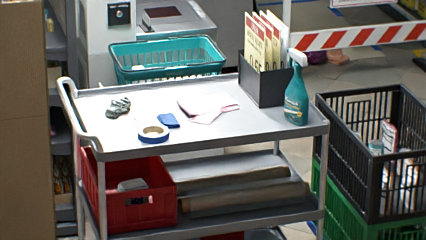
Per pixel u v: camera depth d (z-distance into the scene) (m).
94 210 4.205
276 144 4.670
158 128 4.058
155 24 5.013
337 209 4.581
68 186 5.052
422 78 6.706
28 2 3.722
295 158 5.764
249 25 4.294
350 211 4.448
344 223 4.527
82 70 5.038
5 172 3.960
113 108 4.165
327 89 6.546
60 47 4.691
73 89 4.307
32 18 3.750
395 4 7.487
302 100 4.080
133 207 4.089
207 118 4.158
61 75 4.818
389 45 7.177
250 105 4.282
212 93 4.378
